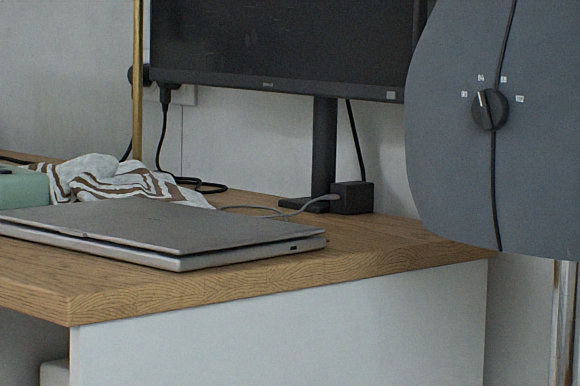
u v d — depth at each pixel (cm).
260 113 205.7
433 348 166.0
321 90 173.5
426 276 163.6
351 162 193.1
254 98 206.4
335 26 170.8
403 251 158.8
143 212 162.8
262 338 146.9
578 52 121.2
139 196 181.8
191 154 217.9
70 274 138.5
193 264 140.6
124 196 182.7
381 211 189.7
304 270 148.5
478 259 168.4
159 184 188.0
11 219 157.1
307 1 173.9
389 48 164.7
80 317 129.5
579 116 120.8
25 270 140.0
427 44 135.7
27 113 250.2
